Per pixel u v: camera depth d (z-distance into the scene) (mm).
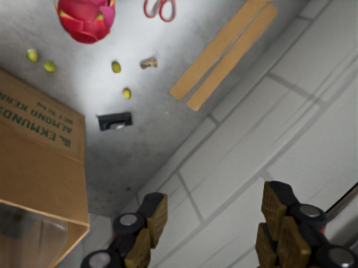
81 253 911
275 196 95
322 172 397
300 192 411
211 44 545
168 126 645
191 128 680
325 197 374
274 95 555
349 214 146
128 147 638
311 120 458
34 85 456
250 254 426
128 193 747
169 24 485
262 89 593
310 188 401
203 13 495
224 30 535
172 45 515
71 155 383
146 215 102
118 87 527
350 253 57
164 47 511
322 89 465
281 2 541
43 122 392
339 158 384
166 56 525
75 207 288
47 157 331
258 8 530
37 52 423
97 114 548
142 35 479
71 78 477
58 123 427
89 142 584
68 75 472
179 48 524
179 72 560
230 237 475
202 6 486
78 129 467
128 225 94
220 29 531
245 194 496
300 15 603
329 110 435
